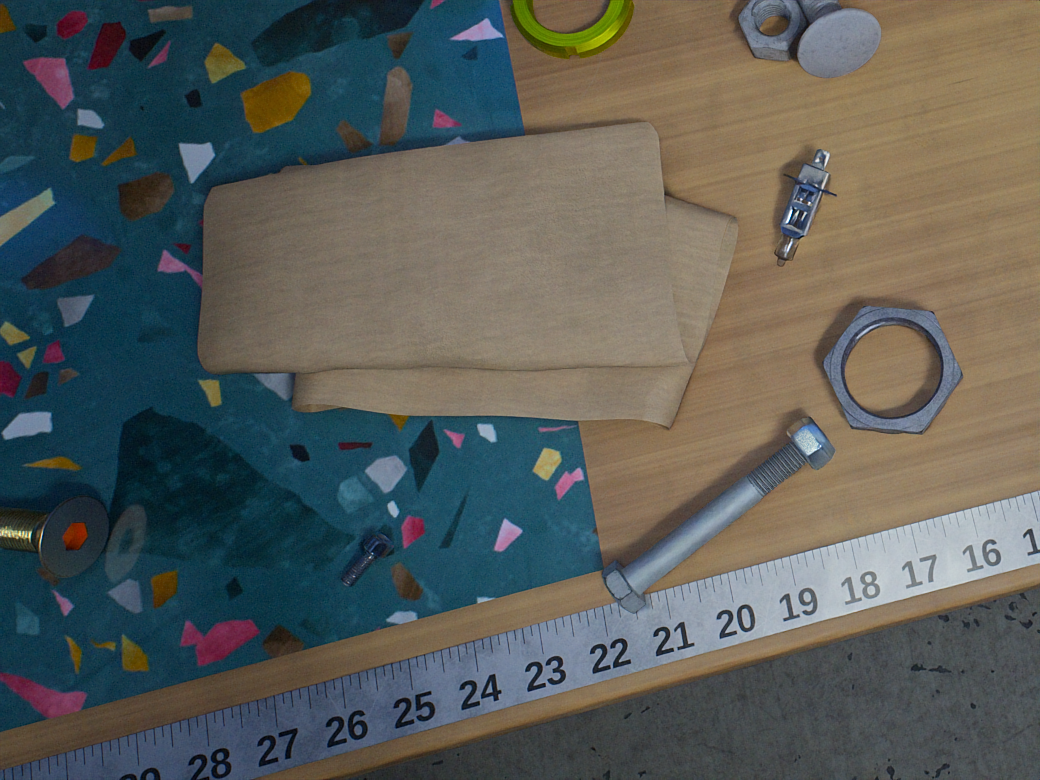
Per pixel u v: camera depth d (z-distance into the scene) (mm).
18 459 571
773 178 601
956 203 597
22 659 552
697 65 614
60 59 615
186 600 557
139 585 558
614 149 587
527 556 560
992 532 561
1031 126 606
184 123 607
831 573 557
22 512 549
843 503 565
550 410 565
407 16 620
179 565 560
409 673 548
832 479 568
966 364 579
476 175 578
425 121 607
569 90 611
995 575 558
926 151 604
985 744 1399
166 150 604
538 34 609
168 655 552
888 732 1402
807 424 555
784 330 584
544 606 556
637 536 562
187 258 592
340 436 573
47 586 559
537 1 622
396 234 566
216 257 571
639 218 574
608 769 1395
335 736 543
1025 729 1402
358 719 544
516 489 567
